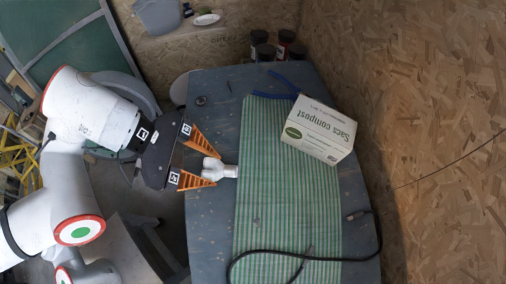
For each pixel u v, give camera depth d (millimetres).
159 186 245
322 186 348
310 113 322
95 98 166
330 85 644
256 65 519
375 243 281
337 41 511
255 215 330
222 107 449
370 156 461
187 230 321
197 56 928
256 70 508
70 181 144
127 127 201
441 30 129
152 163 243
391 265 317
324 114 320
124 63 714
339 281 254
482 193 90
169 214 870
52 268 603
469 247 88
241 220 327
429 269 176
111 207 879
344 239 296
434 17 130
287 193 346
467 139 132
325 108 327
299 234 308
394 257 314
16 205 78
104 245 447
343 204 329
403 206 315
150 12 464
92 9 412
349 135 298
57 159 147
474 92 101
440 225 184
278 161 377
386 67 327
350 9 377
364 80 432
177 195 917
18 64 357
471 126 120
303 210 329
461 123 144
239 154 388
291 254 281
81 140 182
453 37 108
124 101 207
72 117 149
